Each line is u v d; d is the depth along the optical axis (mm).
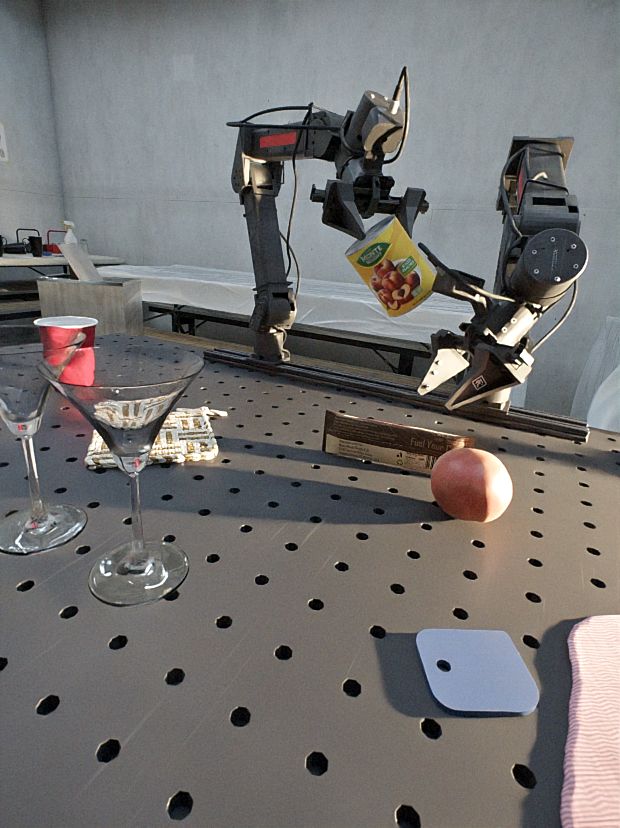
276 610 347
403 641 328
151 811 222
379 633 342
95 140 3826
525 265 479
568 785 242
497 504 437
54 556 387
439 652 316
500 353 496
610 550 448
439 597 372
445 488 450
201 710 270
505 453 650
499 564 416
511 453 651
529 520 489
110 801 225
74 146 3951
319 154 685
